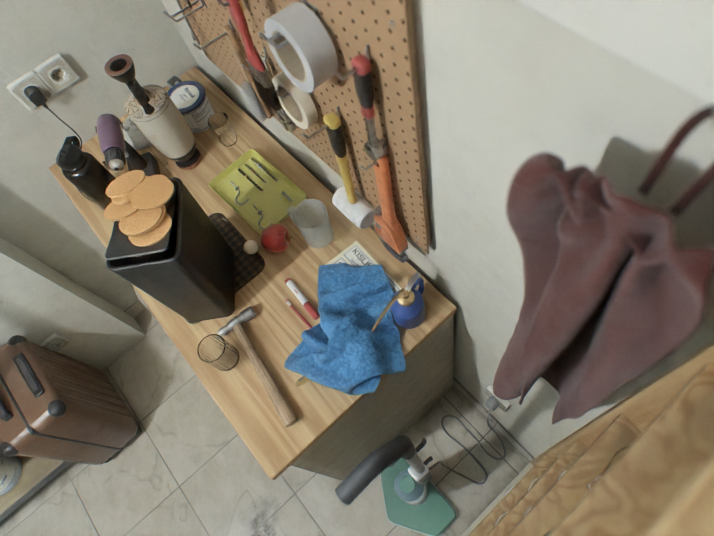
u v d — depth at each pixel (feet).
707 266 1.176
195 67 5.603
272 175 4.784
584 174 1.317
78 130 5.259
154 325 7.575
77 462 6.233
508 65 1.707
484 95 1.922
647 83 1.339
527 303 2.314
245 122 5.140
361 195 4.115
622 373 1.911
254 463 6.496
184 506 6.396
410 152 2.607
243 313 4.102
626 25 1.214
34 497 6.725
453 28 1.801
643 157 1.519
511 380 2.751
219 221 4.648
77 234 6.069
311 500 6.208
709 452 1.675
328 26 2.375
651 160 1.503
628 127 1.487
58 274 6.169
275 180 4.725
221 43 4.029
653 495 1.645
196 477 6.527
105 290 6.952
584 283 1.592
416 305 3.721
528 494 3.529
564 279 1.747
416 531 5.878
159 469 6.641
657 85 1.320
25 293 5.646
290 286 4.198
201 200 4.790
